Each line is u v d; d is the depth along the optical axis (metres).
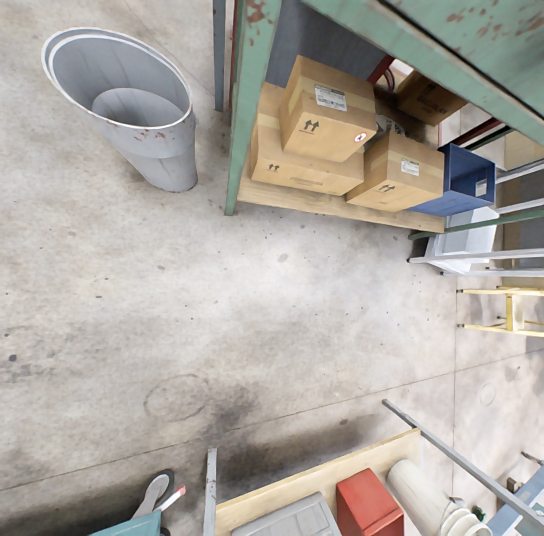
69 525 0.614
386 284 1.120
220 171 0.790
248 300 0.827
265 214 0.858
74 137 0.626
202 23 0.769
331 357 0.978
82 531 0.625
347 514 0.657
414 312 1.205
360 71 0.640
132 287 0.679
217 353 0.780
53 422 0.602
